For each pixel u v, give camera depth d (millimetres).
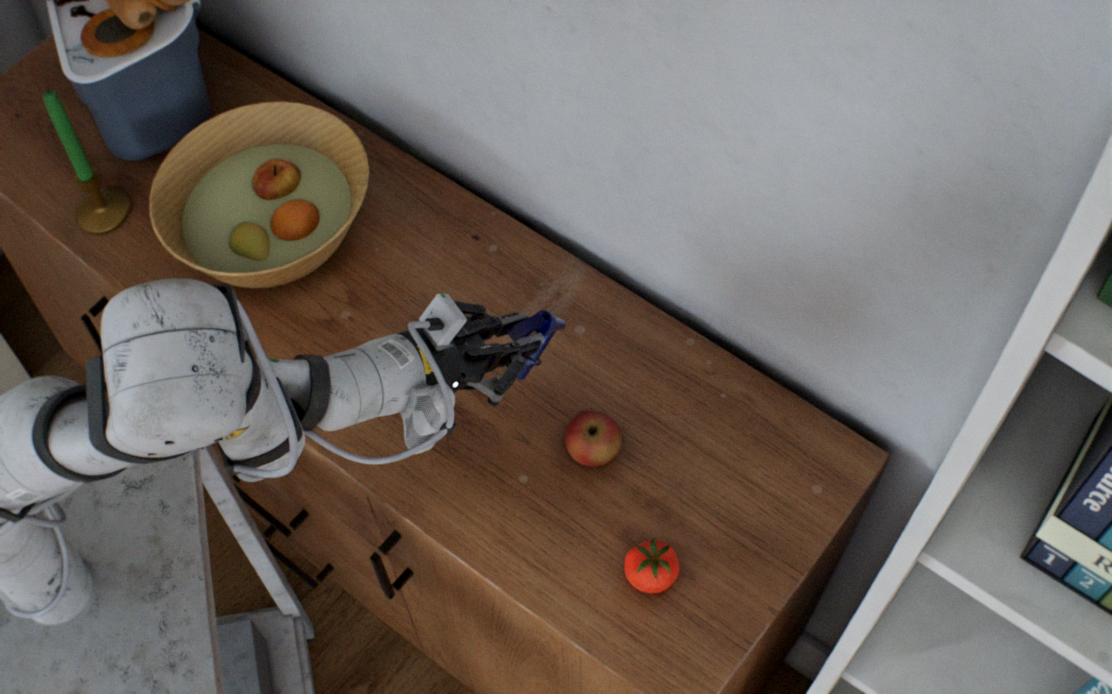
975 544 881
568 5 1212
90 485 1351
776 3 1025
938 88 971
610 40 1210
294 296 1495
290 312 1482
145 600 1276
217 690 1224
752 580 1291
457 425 1396
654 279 1483
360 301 1490
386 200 1574
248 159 1553
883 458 1367
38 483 866
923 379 1267
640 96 1245
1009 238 1037
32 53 1751
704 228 1339
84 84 1451
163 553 1306
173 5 1461
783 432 1387
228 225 1494
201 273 1516
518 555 1310
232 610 2107
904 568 885
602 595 1284
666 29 1143
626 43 1197
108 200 1568
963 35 913
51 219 1570
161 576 1291
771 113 1133
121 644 1248
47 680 1223
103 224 1552
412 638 1862
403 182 1590
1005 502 899
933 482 779
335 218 1497
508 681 1630
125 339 746
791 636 1698
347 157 1520
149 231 1554
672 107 1224
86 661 1236
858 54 1004
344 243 1538
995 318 1123
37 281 1897
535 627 1327
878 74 1006
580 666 1325
